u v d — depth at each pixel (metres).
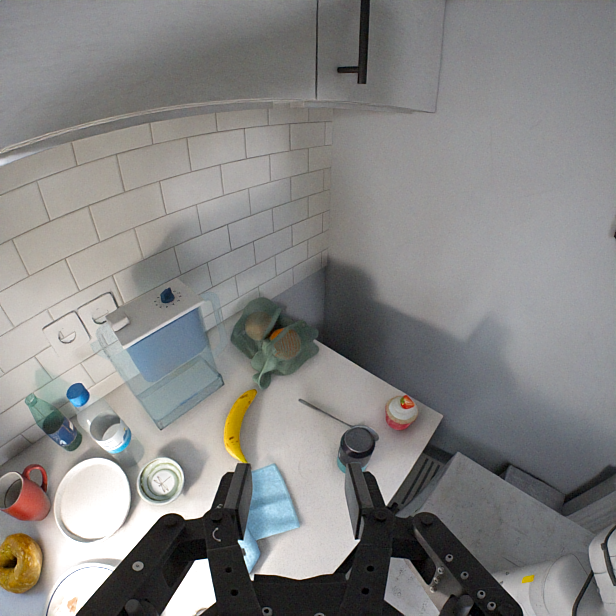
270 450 0.521
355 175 0.852
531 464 0.852
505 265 0.671
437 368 0.987
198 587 0.311
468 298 0.791
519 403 0.803
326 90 0.329
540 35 0.354
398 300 0.973
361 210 0.902
